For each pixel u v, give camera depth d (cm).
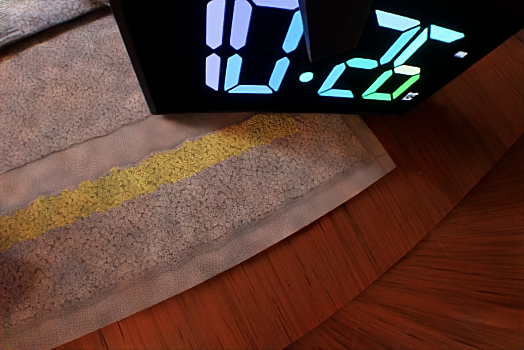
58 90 8.9
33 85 8.8
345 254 8.6
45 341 5.6
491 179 10.8
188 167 8.6
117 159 8.2
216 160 8.9
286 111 9.8
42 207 7.1
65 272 6.5
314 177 9.3
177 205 8.0
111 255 7.0
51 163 7.7
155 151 8.6
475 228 7.5
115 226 7.3
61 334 5.8
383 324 5.8
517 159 11.0
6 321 5.6
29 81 8.8
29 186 7.2
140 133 8.8
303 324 7.4
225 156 9.0
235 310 7.3
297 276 8.0
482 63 17.7
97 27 10.6
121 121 8.9
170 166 8.5
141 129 8.9
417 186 10.5
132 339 6.4
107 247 7.0
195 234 7.7
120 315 6.3
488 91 15.9
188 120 9.3
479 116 14.1
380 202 9.8
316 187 9.1
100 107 8.9
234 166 8.9
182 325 6.8
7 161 7.4
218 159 8.9
